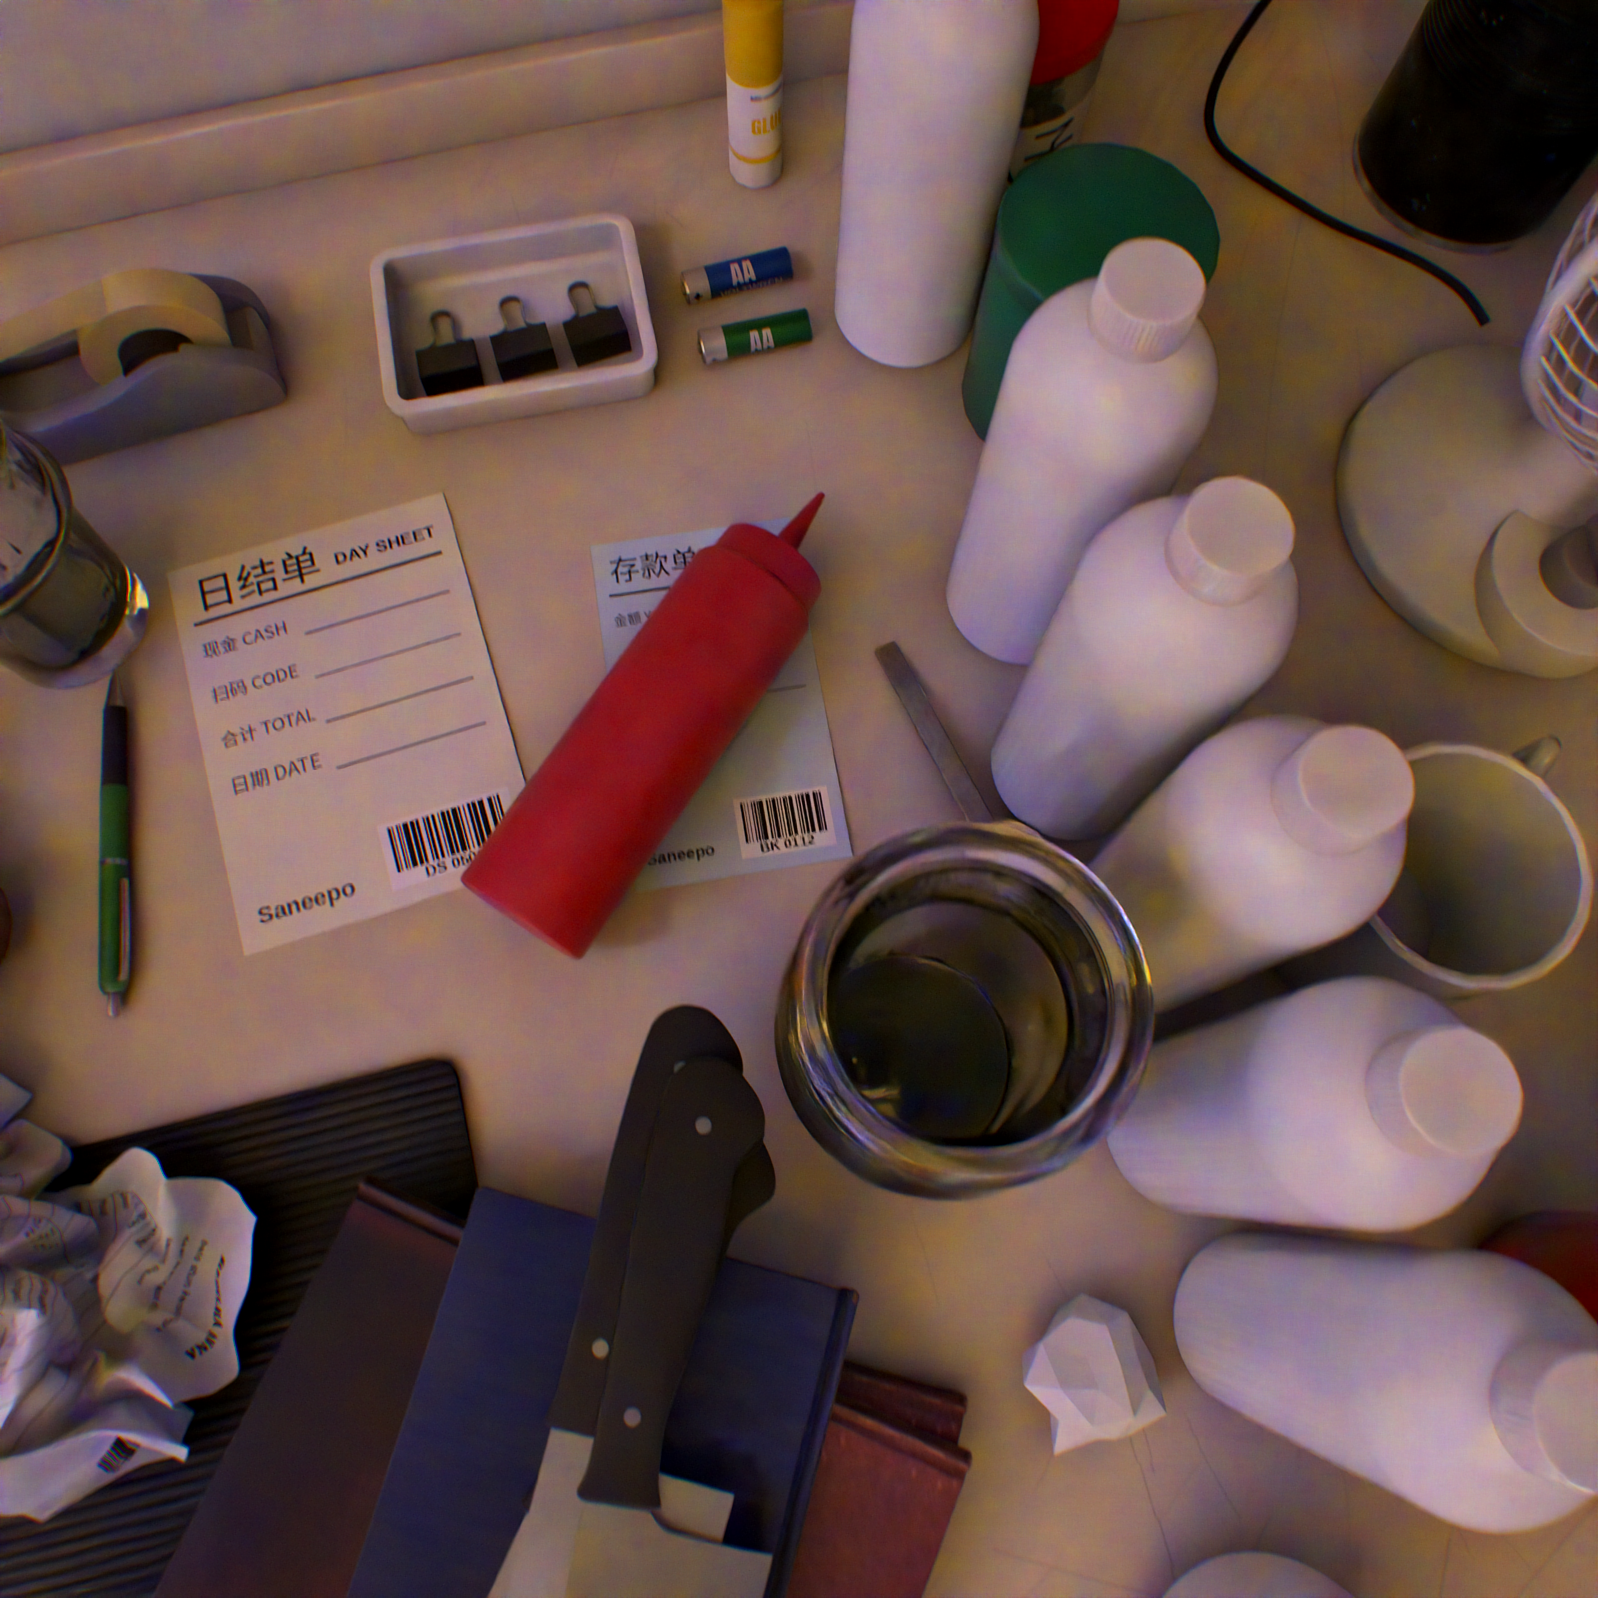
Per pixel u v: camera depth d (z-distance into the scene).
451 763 0.500
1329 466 0.548
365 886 0.484
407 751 0.501
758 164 0.572
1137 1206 0.456
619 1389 0.375
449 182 0.585
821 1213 0.454
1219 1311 0.395
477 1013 0.473
